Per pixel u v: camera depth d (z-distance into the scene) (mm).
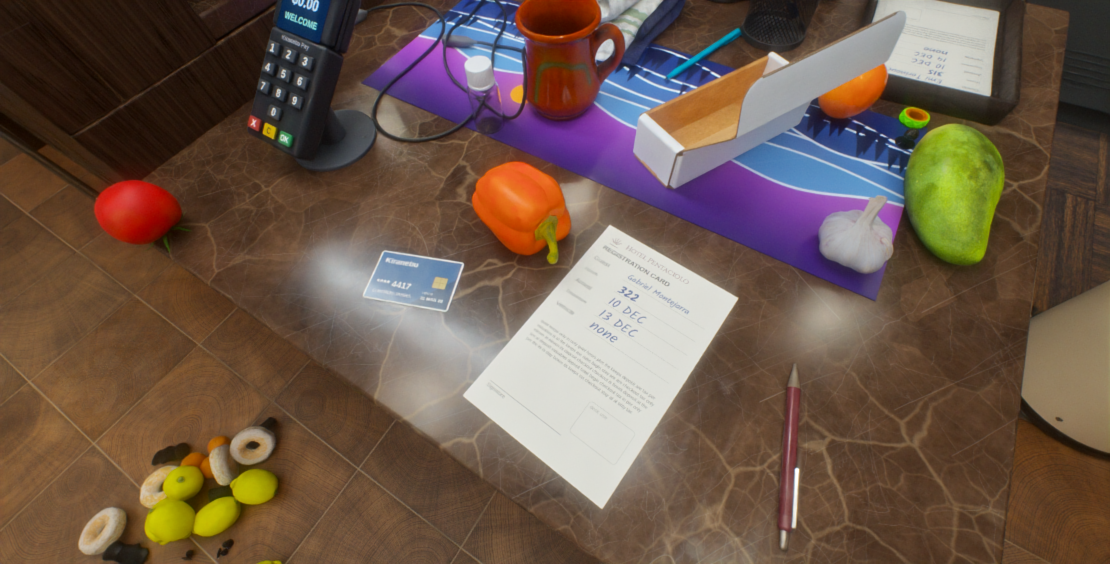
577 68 477
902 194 459
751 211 457
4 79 405
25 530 1075
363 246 458
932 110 515
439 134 529
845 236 391
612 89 560
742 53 586
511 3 668
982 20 586
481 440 358
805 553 309
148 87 494
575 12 486
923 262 419
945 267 416
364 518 1053
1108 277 1273
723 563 309
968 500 321
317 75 442
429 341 403
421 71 596
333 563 1010
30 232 1540
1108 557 950
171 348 1298
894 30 375
